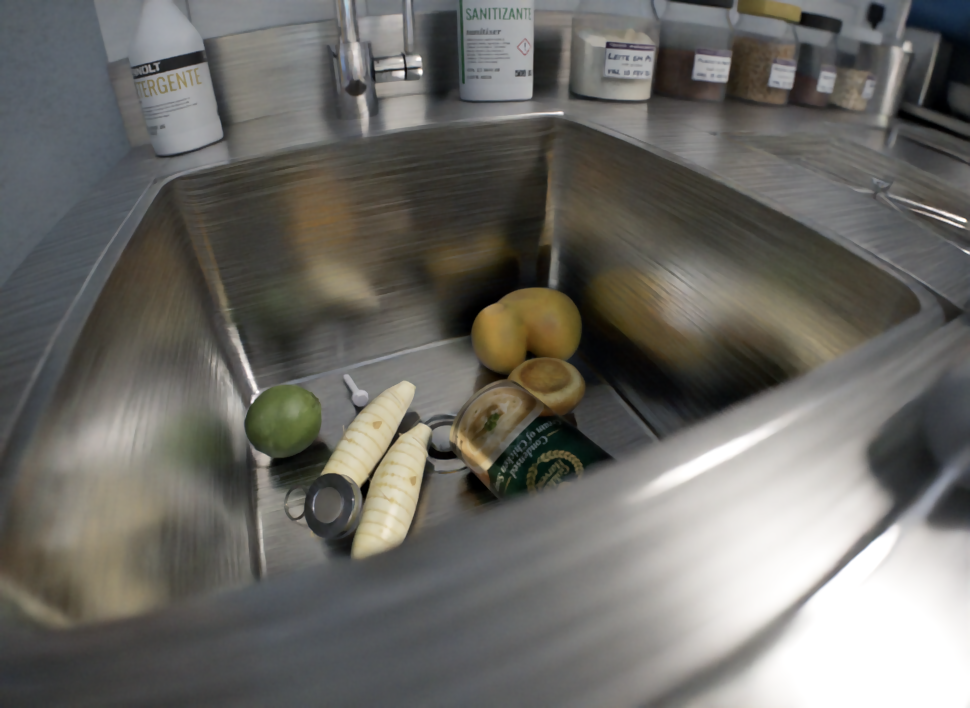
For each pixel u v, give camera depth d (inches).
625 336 16.82
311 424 15.23
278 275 16.28
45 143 15.93
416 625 3.17
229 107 18.37
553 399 15.94
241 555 11.46
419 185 16.42
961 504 3.50
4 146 15.04
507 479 12.54
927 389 4.84
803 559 3.36
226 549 10.49
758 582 3.26
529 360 17.98
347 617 3.20
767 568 3.34
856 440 4.31
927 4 23.43
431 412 17.63
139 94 13.68
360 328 19.00
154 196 11.45
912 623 2.73
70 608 4.18
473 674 2.88
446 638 3.09
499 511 3.96
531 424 12.97
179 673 2.74
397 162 15.61
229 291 15.83
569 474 11.63
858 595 3.02
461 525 3.86
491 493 14.83
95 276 7.76
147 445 7.94
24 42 13.22
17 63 13.53
